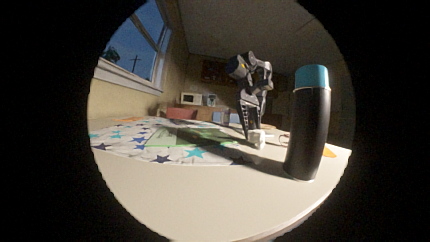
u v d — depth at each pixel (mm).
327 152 209
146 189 80
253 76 2594
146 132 278
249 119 459
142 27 549
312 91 111
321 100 104
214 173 137
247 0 828
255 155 214
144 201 64
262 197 92
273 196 92
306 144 115
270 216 64
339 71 1304
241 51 2120
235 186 112
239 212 73
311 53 1519
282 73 2904
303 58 1798
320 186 90
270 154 222
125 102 546
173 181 106
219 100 2620
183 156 176
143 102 789
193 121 669
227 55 2377
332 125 1533
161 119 587
